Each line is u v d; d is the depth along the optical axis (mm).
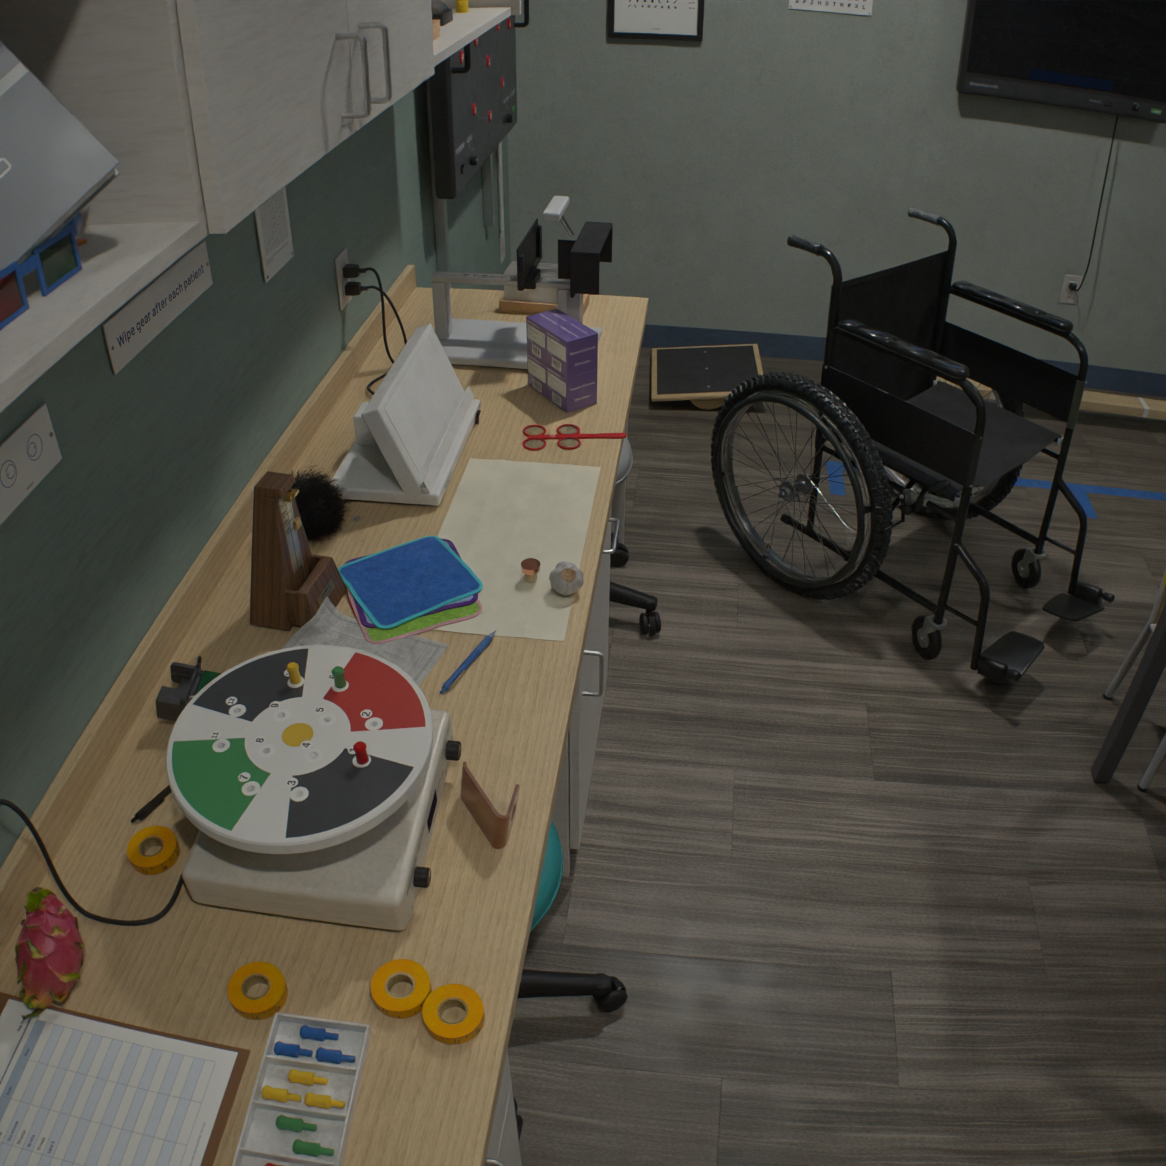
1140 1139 1500
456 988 995
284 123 970
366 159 2080
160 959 1022
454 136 2417
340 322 2043
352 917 1046
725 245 3637
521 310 2350
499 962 1038
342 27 1083
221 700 1133
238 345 1582
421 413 1749
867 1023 1728
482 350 2140
